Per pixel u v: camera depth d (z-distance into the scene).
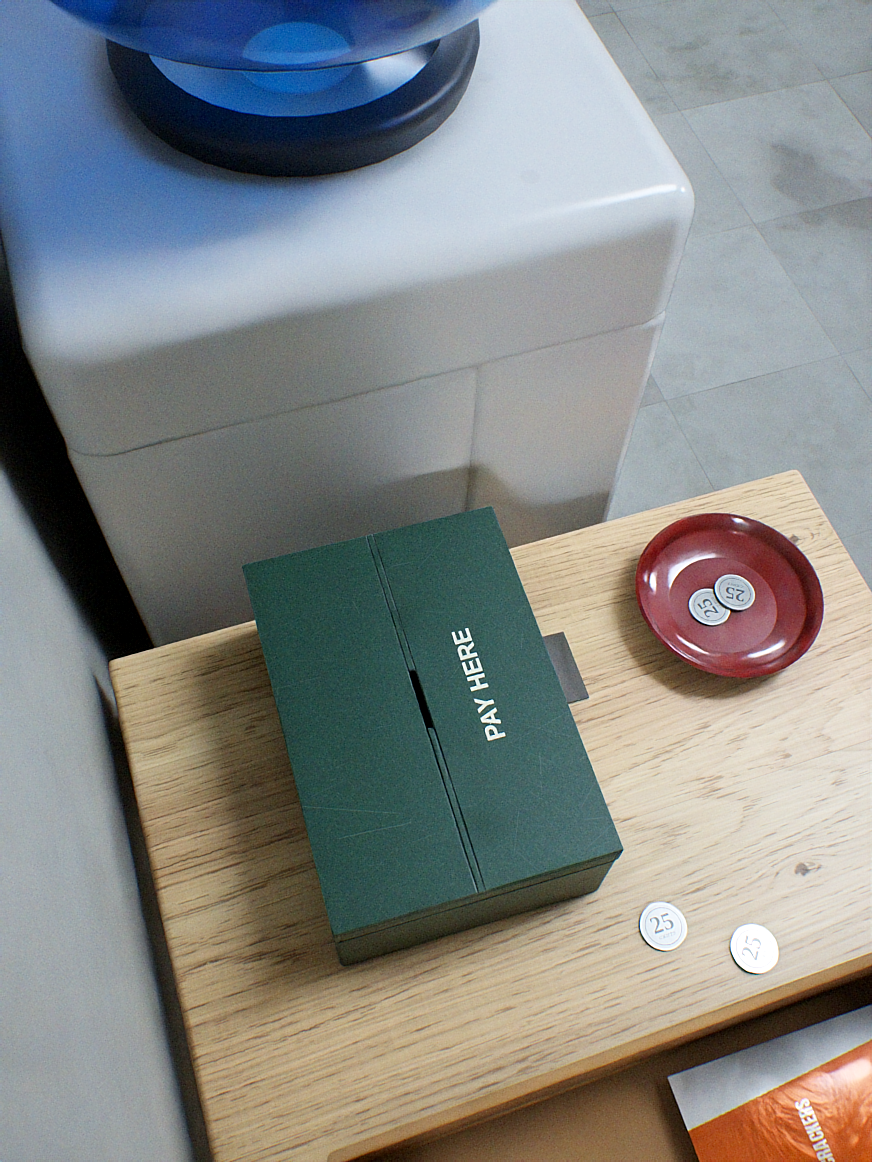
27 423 0.671
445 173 0.531
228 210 0.516
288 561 0.592
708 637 0.651
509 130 0.547
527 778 0.535
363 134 0.515
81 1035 0.383
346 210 0.517
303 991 0.557
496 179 0.530
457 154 0.538
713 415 1.700
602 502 0.753
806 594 0.656
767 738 0.629
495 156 0.538
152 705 0.630
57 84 0.556
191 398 0.532
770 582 0.670
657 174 0.534
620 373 0.631
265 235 0.508
